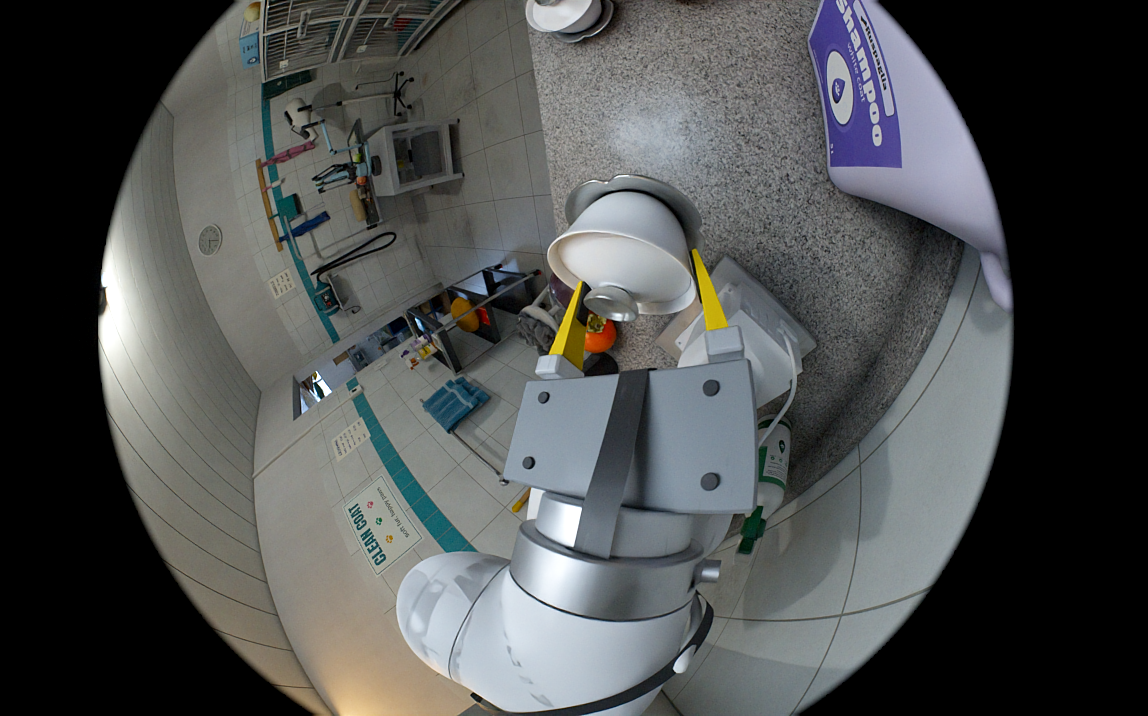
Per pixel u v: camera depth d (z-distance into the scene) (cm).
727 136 19.0
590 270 15.4
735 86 14.7
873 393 14.7
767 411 31.6
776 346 19.6
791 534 20.9
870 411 14.4
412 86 148.6
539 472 10.1
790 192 17.6
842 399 21.2
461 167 171.5
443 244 247.2
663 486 7.1
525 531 7.4
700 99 18.2
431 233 252.7
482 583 6.4
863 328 16.6
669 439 7.9
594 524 6.3
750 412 6.6
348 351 237.3
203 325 71.8
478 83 117.8
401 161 186.8
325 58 66.1
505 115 123.9
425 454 101.9
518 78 103.5
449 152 153.9
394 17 59.9
